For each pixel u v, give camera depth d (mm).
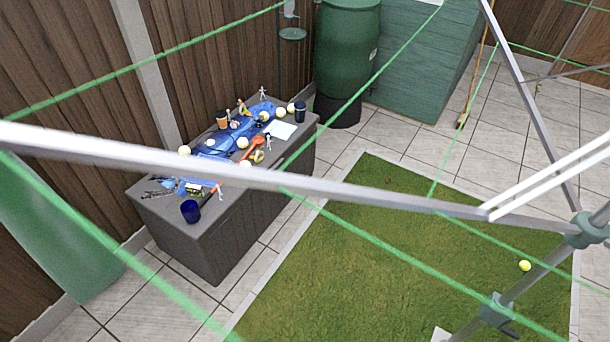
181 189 1706
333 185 488
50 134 327
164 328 1768
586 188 2585
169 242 1851
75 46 1292
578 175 2686
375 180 2555
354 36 2374
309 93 3316
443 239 2216
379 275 2022
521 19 3667
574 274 2054
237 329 1778
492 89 3588
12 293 1466
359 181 2566
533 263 2104
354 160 2731
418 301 1914
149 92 1641
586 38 3413
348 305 1887
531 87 3649
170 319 1803
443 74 2713
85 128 1465
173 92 1830
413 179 2599
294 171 2231
